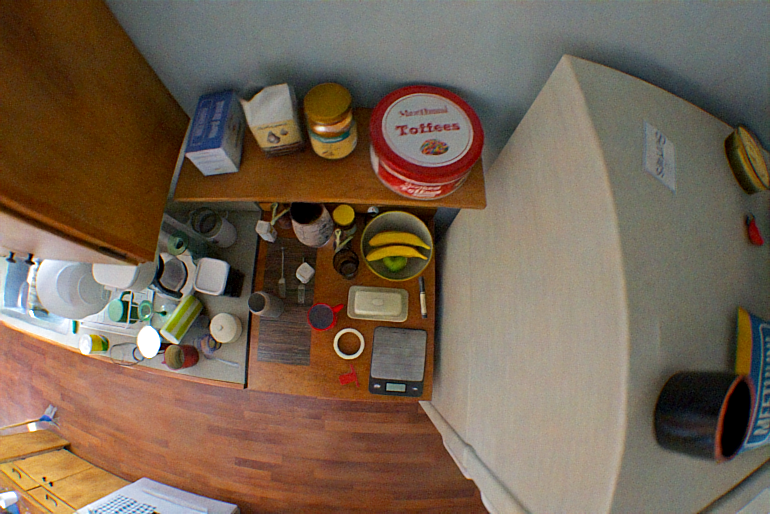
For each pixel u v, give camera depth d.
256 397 1.762
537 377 0.370
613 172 0.256
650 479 0.184
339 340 0.967
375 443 1.700
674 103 0.288
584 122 0.279
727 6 0.154
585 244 0.290
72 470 1.263
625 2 0.249
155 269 0.776
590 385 0.259
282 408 1.748
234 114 0.498
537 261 0.399
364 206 1.003
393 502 1.604
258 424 1.722
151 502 1.272
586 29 0.320
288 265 1.022
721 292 0.225
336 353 0.958
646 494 0.180
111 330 0.956
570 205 0.319
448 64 0.444
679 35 0.252
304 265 0.915
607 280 0.252
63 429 1.627
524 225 0.442
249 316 0.992
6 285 1.008
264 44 0.409
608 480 0.195
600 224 0.265
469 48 0.406
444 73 0.465
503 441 0.441
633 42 0.308
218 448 1.676
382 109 0.469
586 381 0.267
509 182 0.497
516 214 0.470
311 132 0.463
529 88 0.469
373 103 0.553
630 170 0.258
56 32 0.198
